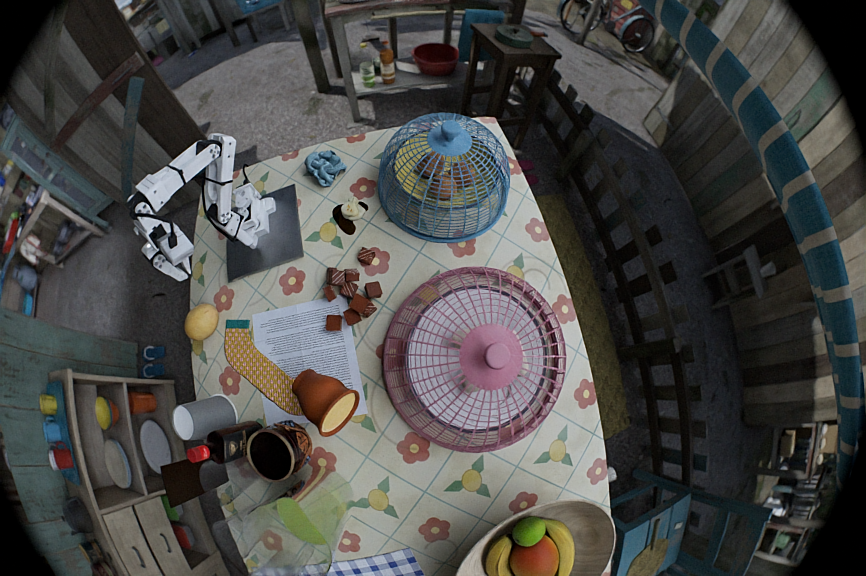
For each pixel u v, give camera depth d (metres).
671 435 1.093
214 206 0.375
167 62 2.245
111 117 0.588
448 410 0.419
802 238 0.216
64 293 1.241
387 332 0.471
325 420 0.370
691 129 1.235
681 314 0.855
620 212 1.131
